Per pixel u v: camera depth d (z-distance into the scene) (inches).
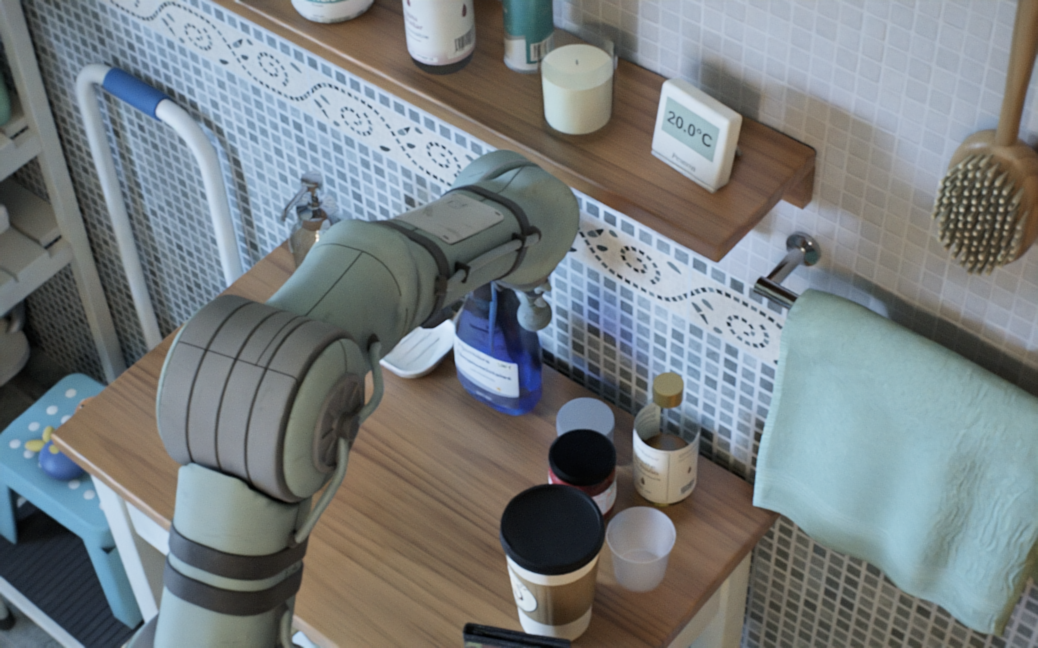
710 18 54.79
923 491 56.38
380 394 39.05
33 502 89.87
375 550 66.06
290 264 76.75
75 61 86.25
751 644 77.13
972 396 52.81
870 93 52.20
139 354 104.44
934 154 51.97
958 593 58.96
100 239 97.77
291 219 81.17
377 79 58.72
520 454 69.04
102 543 87.59
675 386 62.93
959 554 57.80
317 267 40.90
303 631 64.34
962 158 48.65
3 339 110.30
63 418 92.09
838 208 56.25
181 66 79.27
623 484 67.84
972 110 49.89
